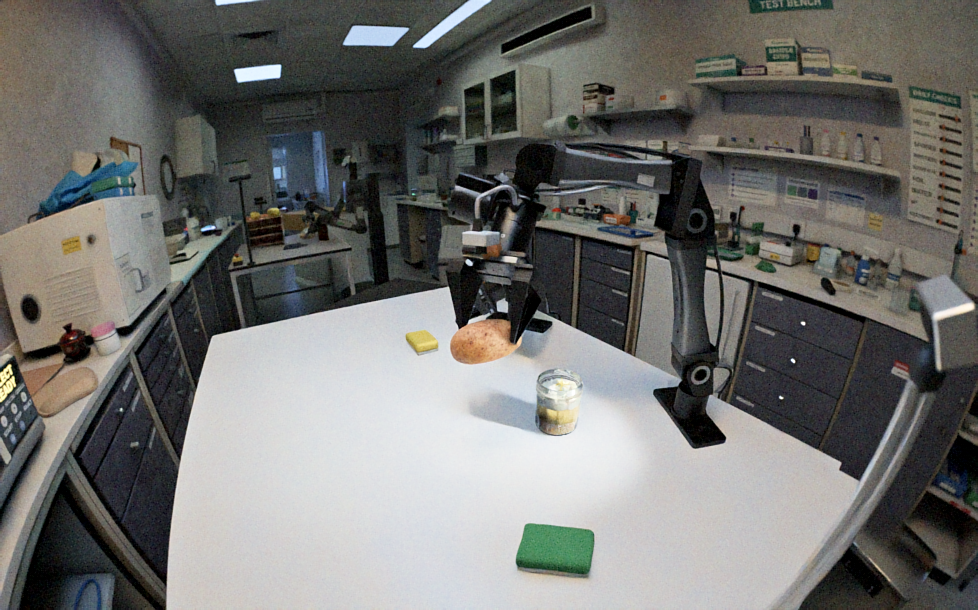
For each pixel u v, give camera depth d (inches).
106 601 14.24
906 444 4.65
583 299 90.31
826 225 51.43
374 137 233.03
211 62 113.87
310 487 20.97
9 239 20.67
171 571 13.34
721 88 60.97
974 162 20.74
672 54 71.56
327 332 43.77
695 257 20.95
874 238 42.97
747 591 12.25
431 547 17.29
